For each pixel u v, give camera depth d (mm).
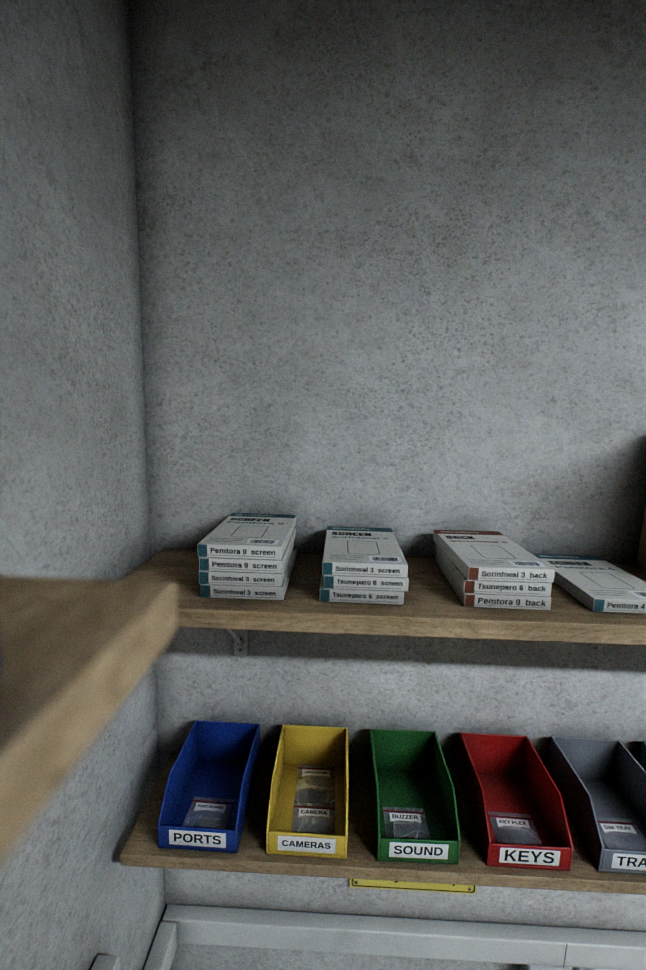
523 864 633
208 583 561
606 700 790
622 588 582
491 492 736
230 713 822
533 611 547
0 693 118
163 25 643
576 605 568
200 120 661
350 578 554
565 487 731
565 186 658
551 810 683
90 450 574
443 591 604
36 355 467
